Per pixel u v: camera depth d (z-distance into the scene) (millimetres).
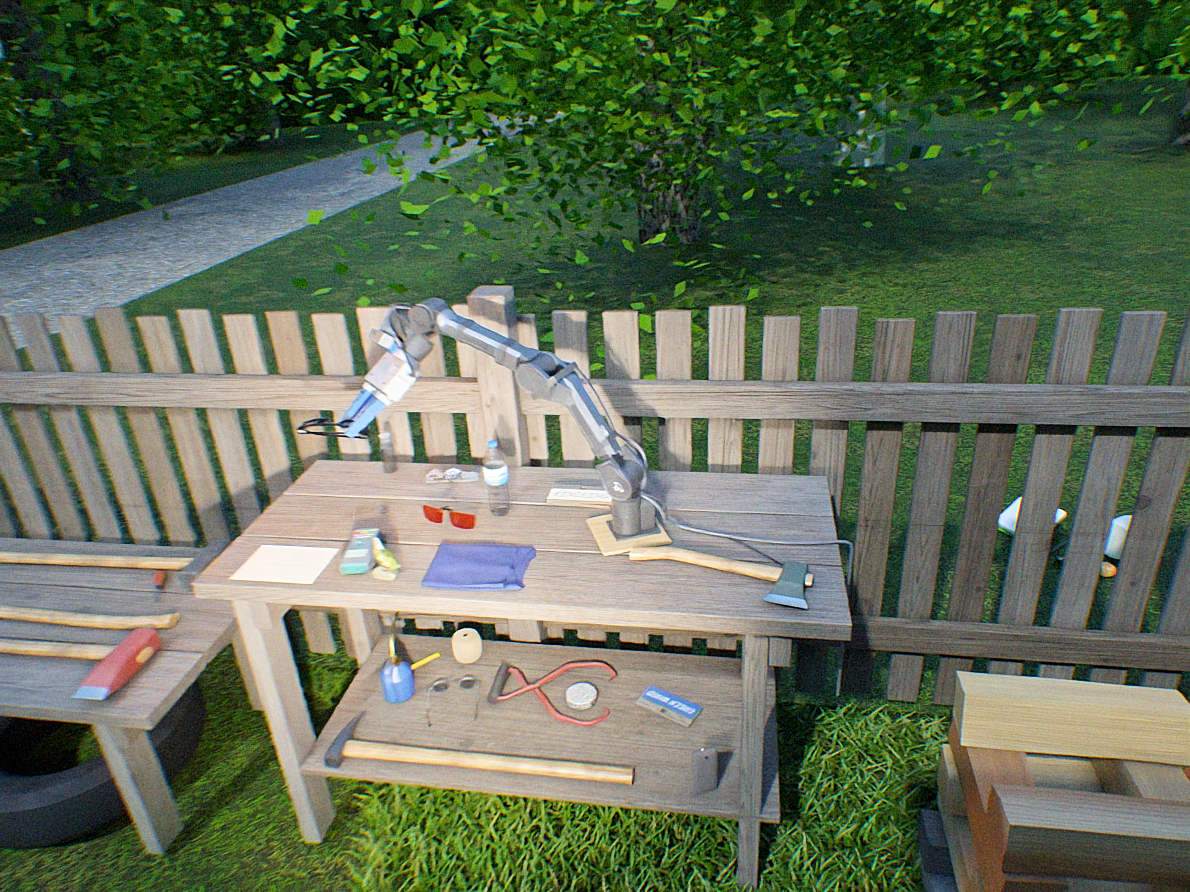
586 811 2102
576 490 1892
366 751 1911
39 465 2440
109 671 1808
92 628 2041
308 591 1621
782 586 1515
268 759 2318
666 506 1717
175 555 2326
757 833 1749
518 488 1949
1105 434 1858
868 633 2158
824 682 2303
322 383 2103
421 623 2461
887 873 1863
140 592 2170
